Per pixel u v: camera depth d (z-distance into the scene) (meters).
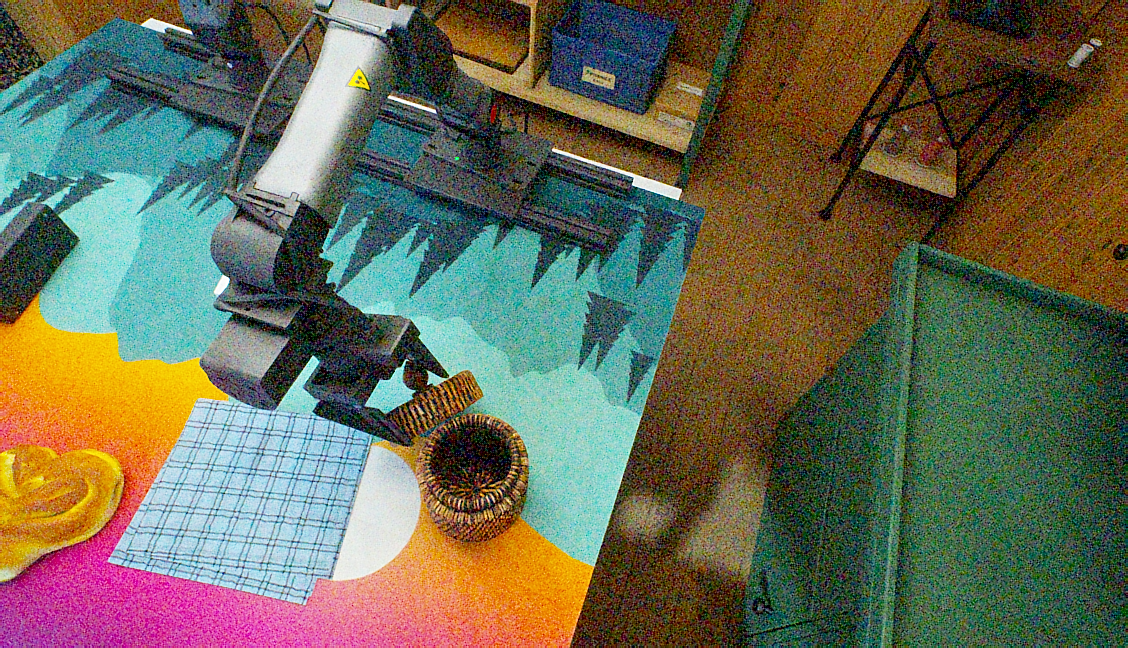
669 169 2.354
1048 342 1.019
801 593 1.116
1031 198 1.831
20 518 0.602
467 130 0.854
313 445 0.709
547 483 0.715
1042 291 1.040
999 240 1.922
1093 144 1.631
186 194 0.907
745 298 2.033
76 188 0.893
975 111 2.209
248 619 0.608
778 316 2.004
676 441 1.720
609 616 1.450
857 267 2.161
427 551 0.660
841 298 2.073
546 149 0.987
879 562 0.771
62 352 0.748
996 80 1.986
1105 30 1.780
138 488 0.667
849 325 2.012
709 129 2.515
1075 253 1.534
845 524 1.045
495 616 0.631
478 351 0.805
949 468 0.871
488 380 0.783
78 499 0.615
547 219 0.909
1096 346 1.024
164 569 0.623
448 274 0.871
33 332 0.759
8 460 0.636
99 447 0.688
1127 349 1.027
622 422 0.768
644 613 1.461
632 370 0.812
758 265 2.121
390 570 0.646
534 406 0.769
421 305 0.837
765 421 1.782
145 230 0.863
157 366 0.749
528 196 0.973
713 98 1.937
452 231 0.917
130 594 0.610
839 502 1.103
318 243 0.502
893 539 0.769
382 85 0.518
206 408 0.719
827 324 2.005
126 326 0.776
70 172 0.909
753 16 2.242
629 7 2.393
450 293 0.853
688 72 2.287
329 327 0.550
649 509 1.605
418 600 0.632
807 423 1.450
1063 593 0.786
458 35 2.376
